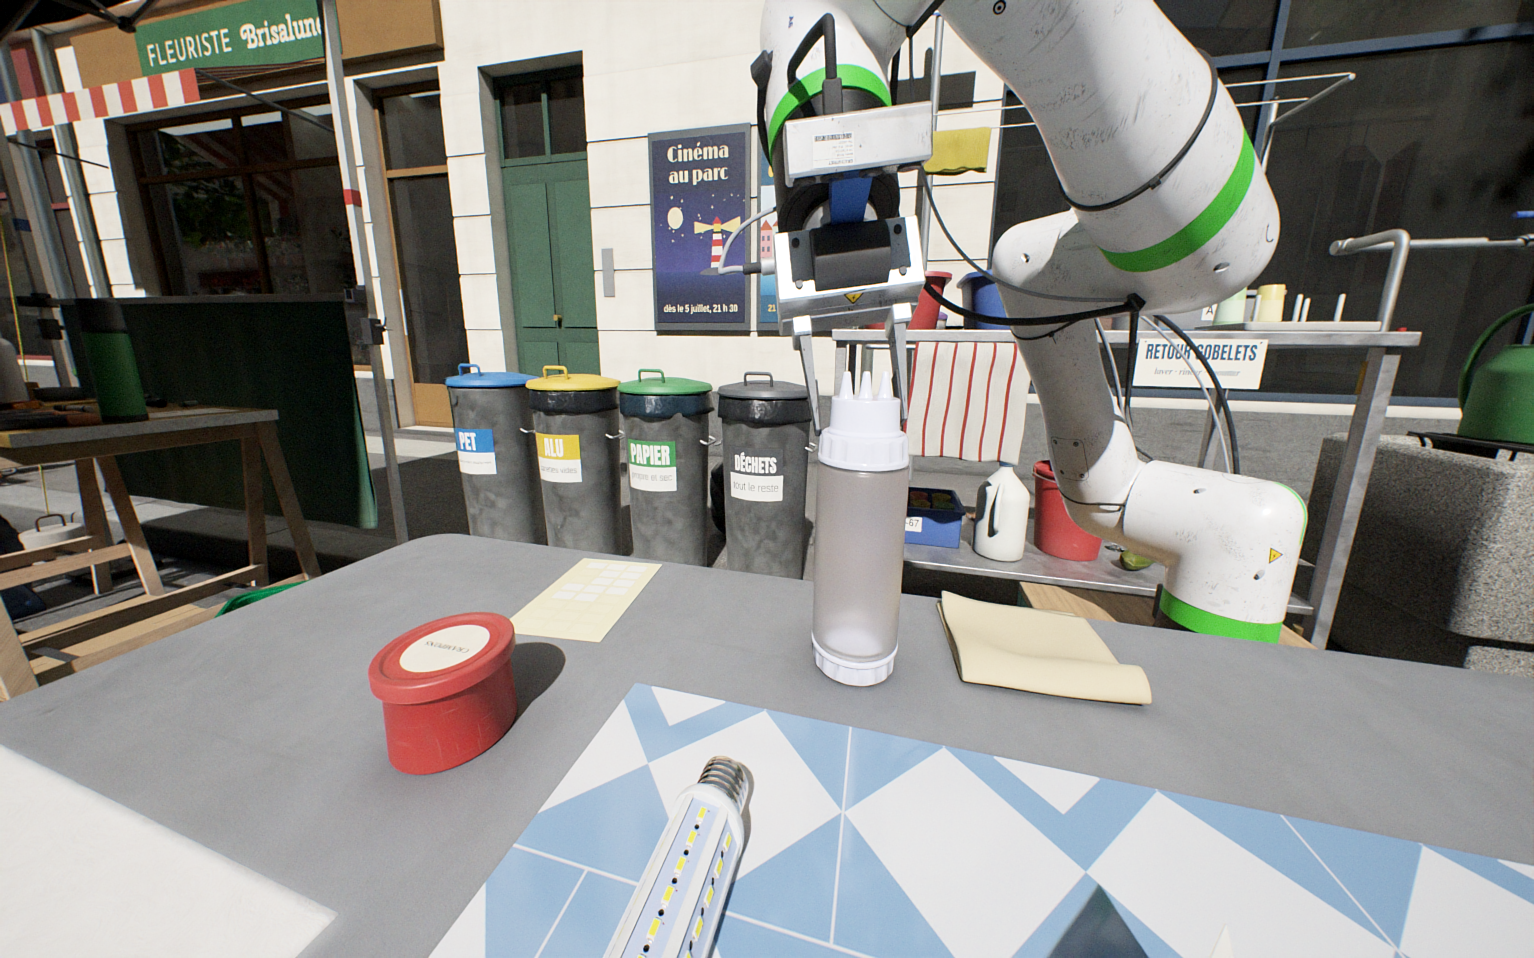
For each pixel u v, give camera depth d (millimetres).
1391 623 1439
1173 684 357
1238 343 1238
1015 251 632
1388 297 1315
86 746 287
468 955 189
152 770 271
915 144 275
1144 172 389
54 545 1923
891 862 226
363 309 1598
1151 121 366
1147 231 427
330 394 1719
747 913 205
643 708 321
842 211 324
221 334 1807
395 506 1729
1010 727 313
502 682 297
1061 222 586
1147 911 208
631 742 293
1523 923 206
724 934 197
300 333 1702
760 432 1631
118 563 2280
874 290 336
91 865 218
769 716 316
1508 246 1372
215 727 302
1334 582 1302
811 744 294
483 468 1974
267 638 395
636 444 1766
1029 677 344
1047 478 1631
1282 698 344
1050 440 786
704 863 188
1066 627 413
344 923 201
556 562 544
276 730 301
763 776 271
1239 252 443
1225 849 235
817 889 215
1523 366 1323
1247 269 457
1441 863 230
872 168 281
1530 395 1310
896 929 200
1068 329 649
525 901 208
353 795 258
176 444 1453
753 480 1671
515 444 2017
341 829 240
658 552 1839
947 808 254
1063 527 1613
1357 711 333
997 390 1340
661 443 1741
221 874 215
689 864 187
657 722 309
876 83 340
